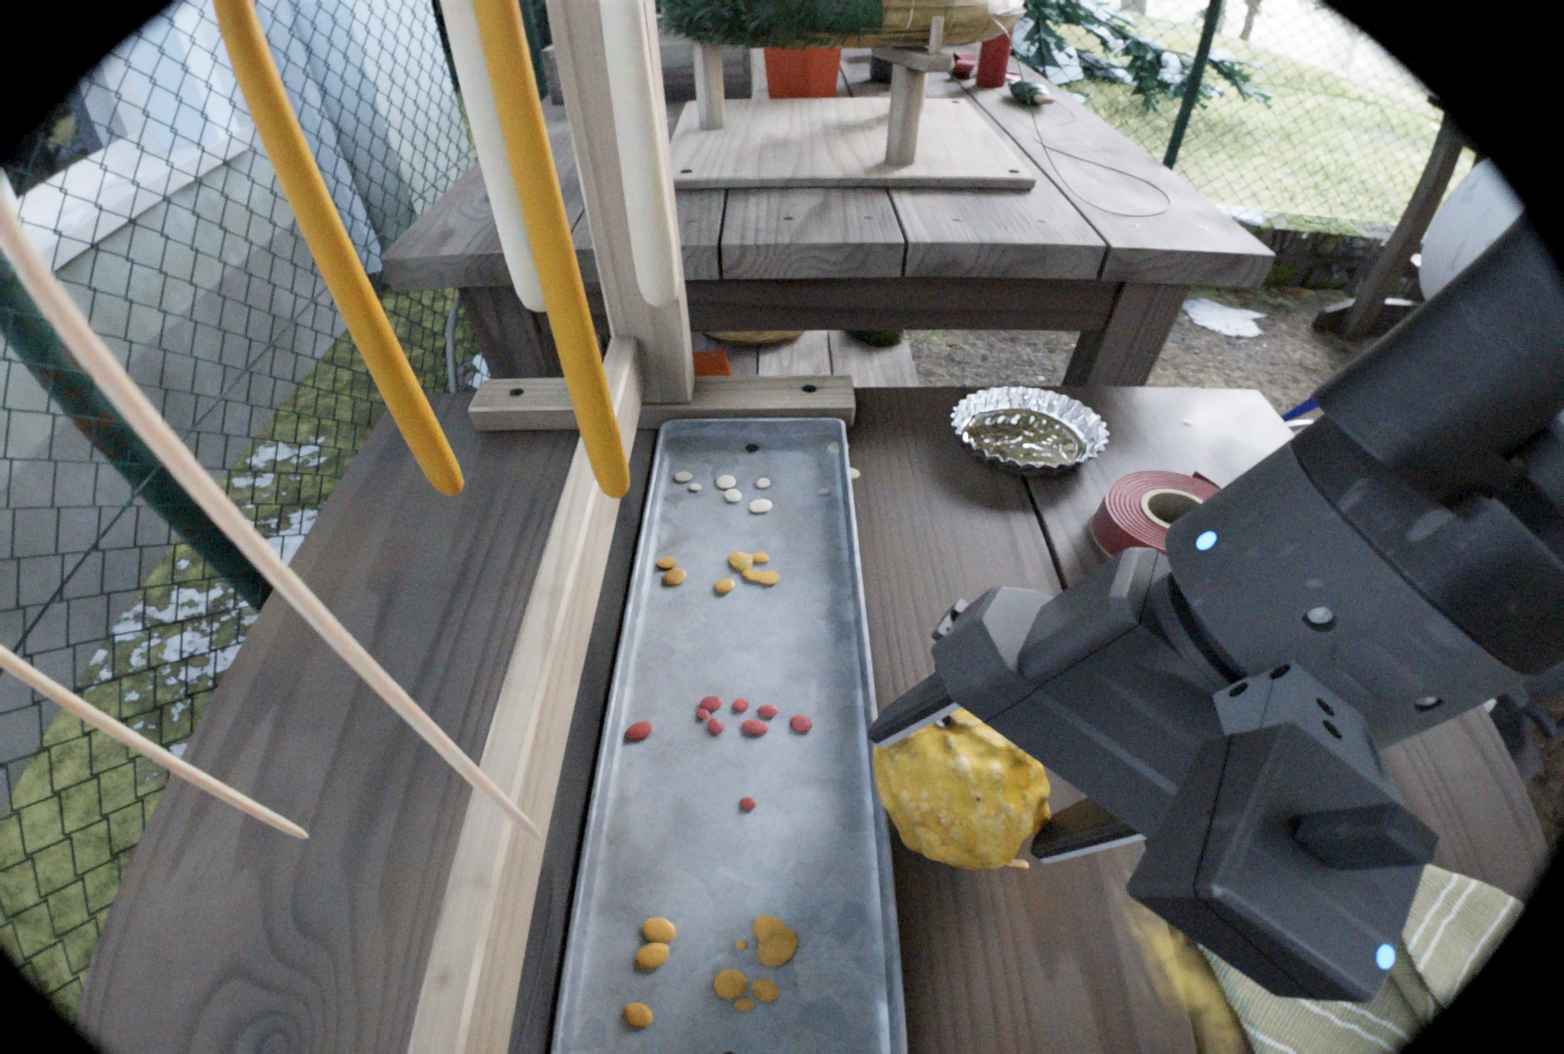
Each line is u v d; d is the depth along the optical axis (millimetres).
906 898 291
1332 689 153
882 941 275
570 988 257
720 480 470
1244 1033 244
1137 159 664
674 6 545
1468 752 320
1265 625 159
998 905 287
